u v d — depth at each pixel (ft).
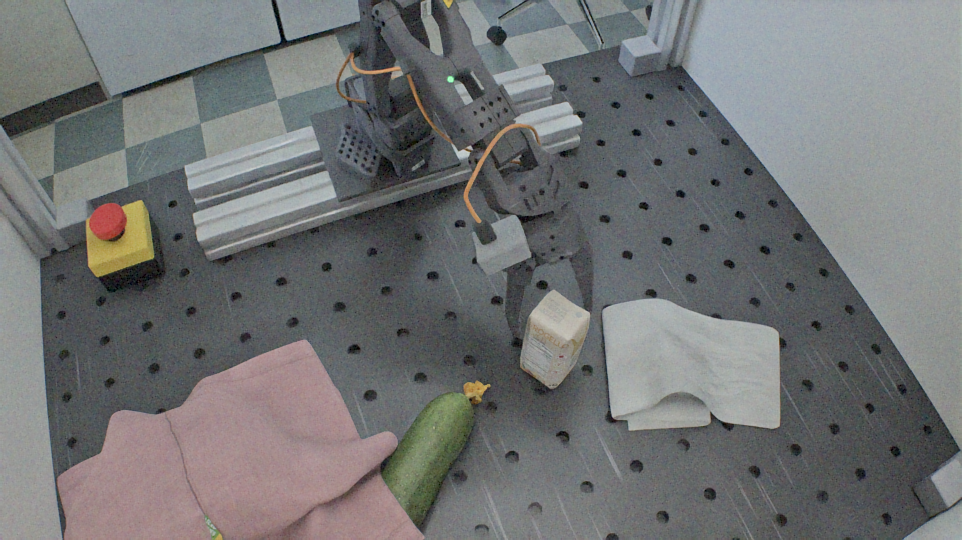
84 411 2.068
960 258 1.781
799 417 2.044
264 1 6.654
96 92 6.809
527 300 2.292
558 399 2.099
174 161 6.420
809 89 2.216
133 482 1.695
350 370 2.157
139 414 1.987
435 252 2.400
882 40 1.818
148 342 2.210
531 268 1.830
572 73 2.904
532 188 1.777
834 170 2.230
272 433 1.807
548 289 2.314
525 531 1.879
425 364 2.168
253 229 2.340
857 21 1.887
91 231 2.248
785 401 2.076
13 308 2.042
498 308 2.276
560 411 2.077
